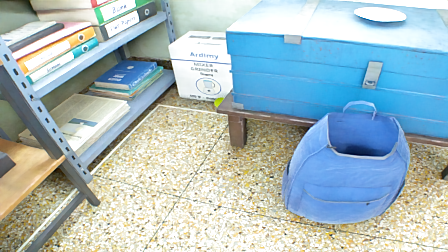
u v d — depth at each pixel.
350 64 0.763
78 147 1.045
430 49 0.659
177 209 0.973
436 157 1.068
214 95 1.432
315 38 0.741
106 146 1.144
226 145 1.209
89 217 0.959
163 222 0.934
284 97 0.924
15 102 0.633
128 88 1.322
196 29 1.448
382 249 0.798
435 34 0.732
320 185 0.751
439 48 0.660
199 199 1.001
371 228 0.858
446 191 0.938
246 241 0.862
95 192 1.048
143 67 1.426
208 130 1.292
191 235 0.890
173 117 1.382
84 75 1.428
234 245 0.853
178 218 0.944
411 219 0.867
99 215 0.965
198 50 1.261
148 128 1.328
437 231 0.823
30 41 0.834
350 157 0.681
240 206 0.968
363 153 0.840
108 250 0.857
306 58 0.794
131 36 1.114
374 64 0.735
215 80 1.360
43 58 0.826
